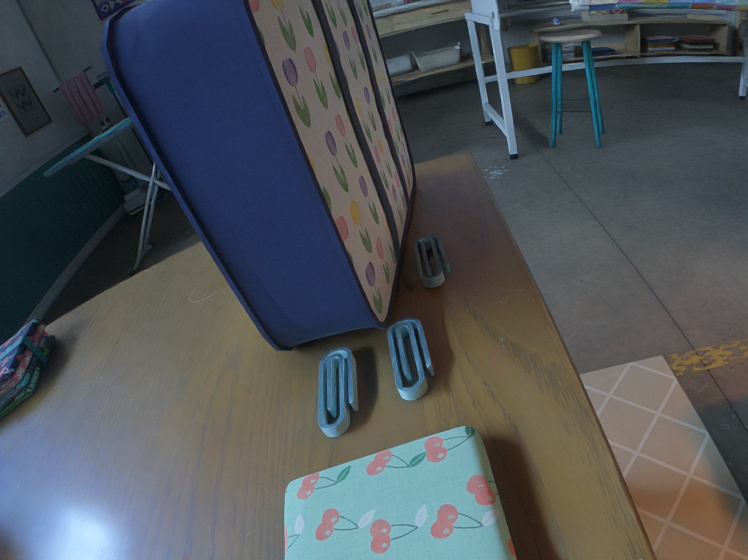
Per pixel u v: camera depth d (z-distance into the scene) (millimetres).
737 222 1677
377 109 314
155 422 302
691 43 3424
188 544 236
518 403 259
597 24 3190
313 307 269
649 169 2026
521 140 2440
